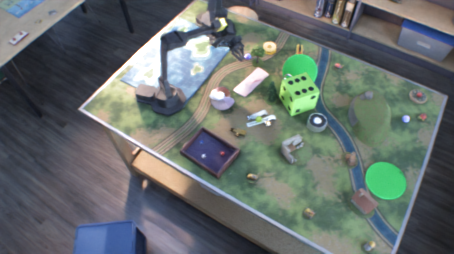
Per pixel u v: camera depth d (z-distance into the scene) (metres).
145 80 2.067
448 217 2.435
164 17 3.793
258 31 2.288
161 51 1.675
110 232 2.137
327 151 1.762
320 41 3.509
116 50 3.520
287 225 1.553
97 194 2.626
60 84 3.281
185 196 2.359
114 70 3.360
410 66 3.288
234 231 2.441
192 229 2.457
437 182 2.596
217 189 1.661
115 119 1.914
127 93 2.017
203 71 2.094
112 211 2.546
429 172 2.647
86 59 3.462
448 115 2.949
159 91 1.862
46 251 2.381
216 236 2.424
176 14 3.816
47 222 2.504
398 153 1.742
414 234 2.378
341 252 1.476
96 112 1.945
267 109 1.923
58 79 3.319
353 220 1.554
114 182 2.681
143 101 1.962
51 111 3.097
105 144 2.881
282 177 1.688
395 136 1.800
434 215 2.449
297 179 1.679
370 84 2.006
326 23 3.540
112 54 3.489
